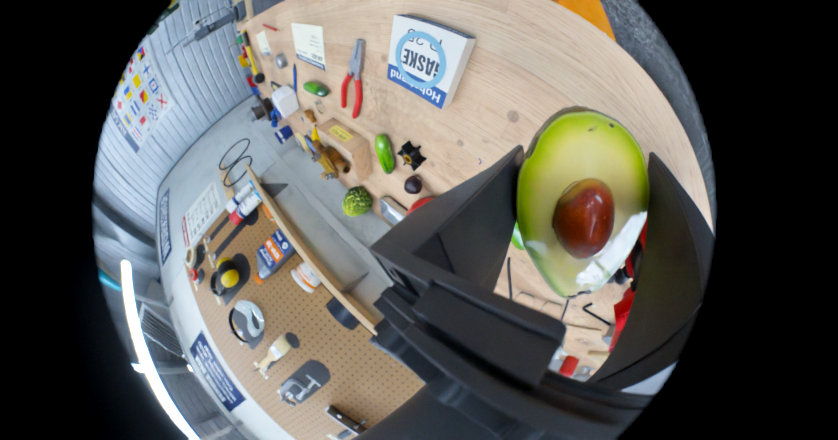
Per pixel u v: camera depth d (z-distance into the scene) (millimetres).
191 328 407
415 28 131
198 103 833
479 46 127
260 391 365
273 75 508
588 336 259
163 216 637
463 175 279
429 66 160
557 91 108
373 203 696
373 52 209
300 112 577
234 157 907
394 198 527
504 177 70
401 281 57
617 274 102
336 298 511
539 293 328
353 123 391
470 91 173
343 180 772
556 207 62
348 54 237
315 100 432
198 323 439
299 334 527
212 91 895
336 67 280
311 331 539
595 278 63
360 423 359
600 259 57
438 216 59
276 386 400
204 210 719
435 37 129
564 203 56
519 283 364
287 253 591
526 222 76
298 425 319
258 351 458
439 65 152
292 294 592
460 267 62
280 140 816
